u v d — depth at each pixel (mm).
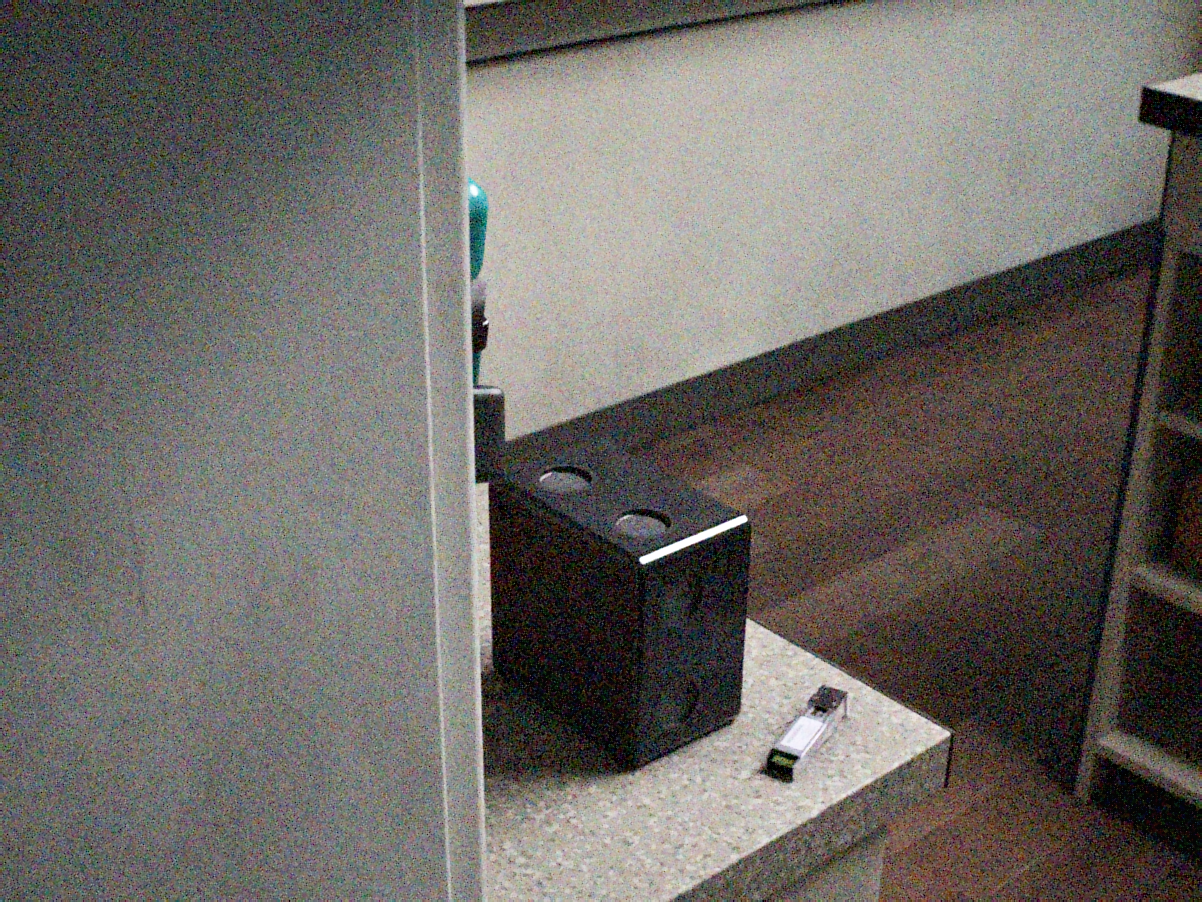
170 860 307
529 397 2832
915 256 3400
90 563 274
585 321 2857
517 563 723
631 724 690
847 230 3230
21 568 266
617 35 2658
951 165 3377
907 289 3420
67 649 277
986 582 2630
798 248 3153
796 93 3005
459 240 310
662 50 2759
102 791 291
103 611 279
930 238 3413
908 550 2720
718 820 672
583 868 645
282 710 313
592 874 642
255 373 283
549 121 2655
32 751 279
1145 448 1905
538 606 719
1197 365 1918
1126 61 3672
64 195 249
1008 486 2927
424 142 297
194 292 270
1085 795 2119
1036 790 2152
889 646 2463
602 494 707
